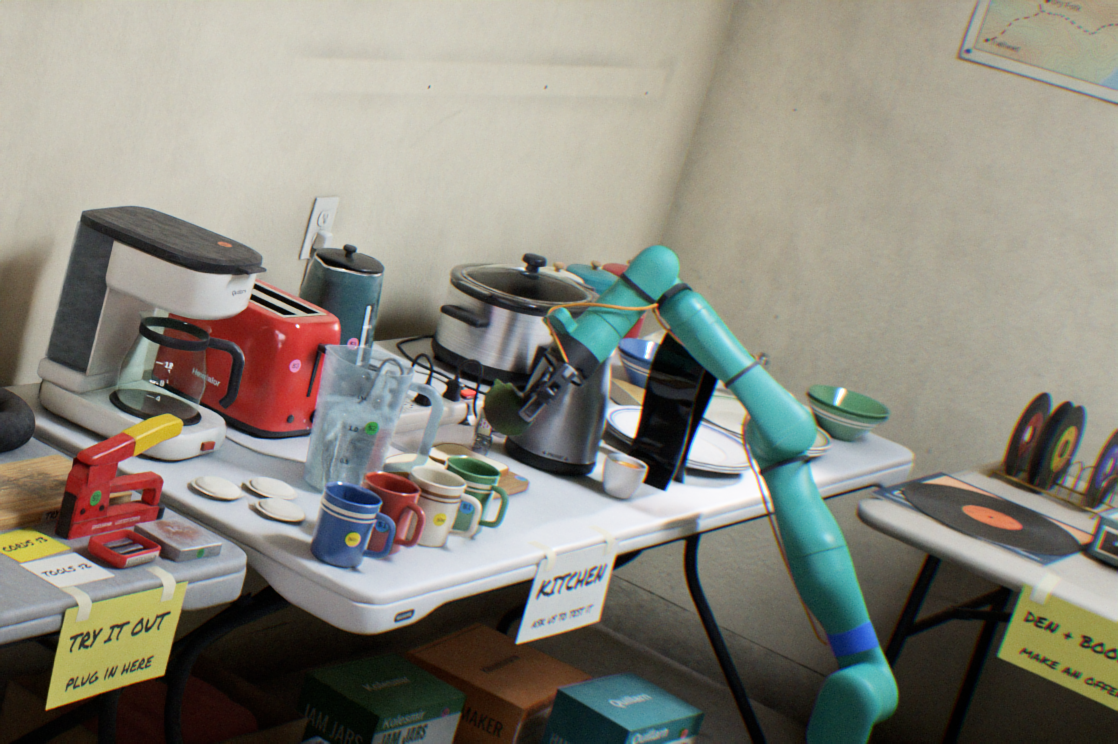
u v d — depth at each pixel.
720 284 5.175
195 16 3.793
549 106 4.706
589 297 4.393
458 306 4.315
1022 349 4.765
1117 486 4.661
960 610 4.422
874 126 4.936
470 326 4.295
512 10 4.480
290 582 3.256
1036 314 4.744
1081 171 4.674
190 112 3.871
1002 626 4.820
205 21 3.816
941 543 4.066
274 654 4.679
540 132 4.717
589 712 4.410
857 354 4.985
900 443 4.936
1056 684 4.757
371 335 4.052
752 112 5.106
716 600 5.220
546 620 3.579
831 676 3.641
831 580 3.650
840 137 4.984
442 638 4.757
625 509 3.797
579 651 5.220
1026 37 4.724
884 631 4.979
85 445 3.501
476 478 3.472
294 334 3.680
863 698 3.600
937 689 4.914
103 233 3.509
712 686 5.201
